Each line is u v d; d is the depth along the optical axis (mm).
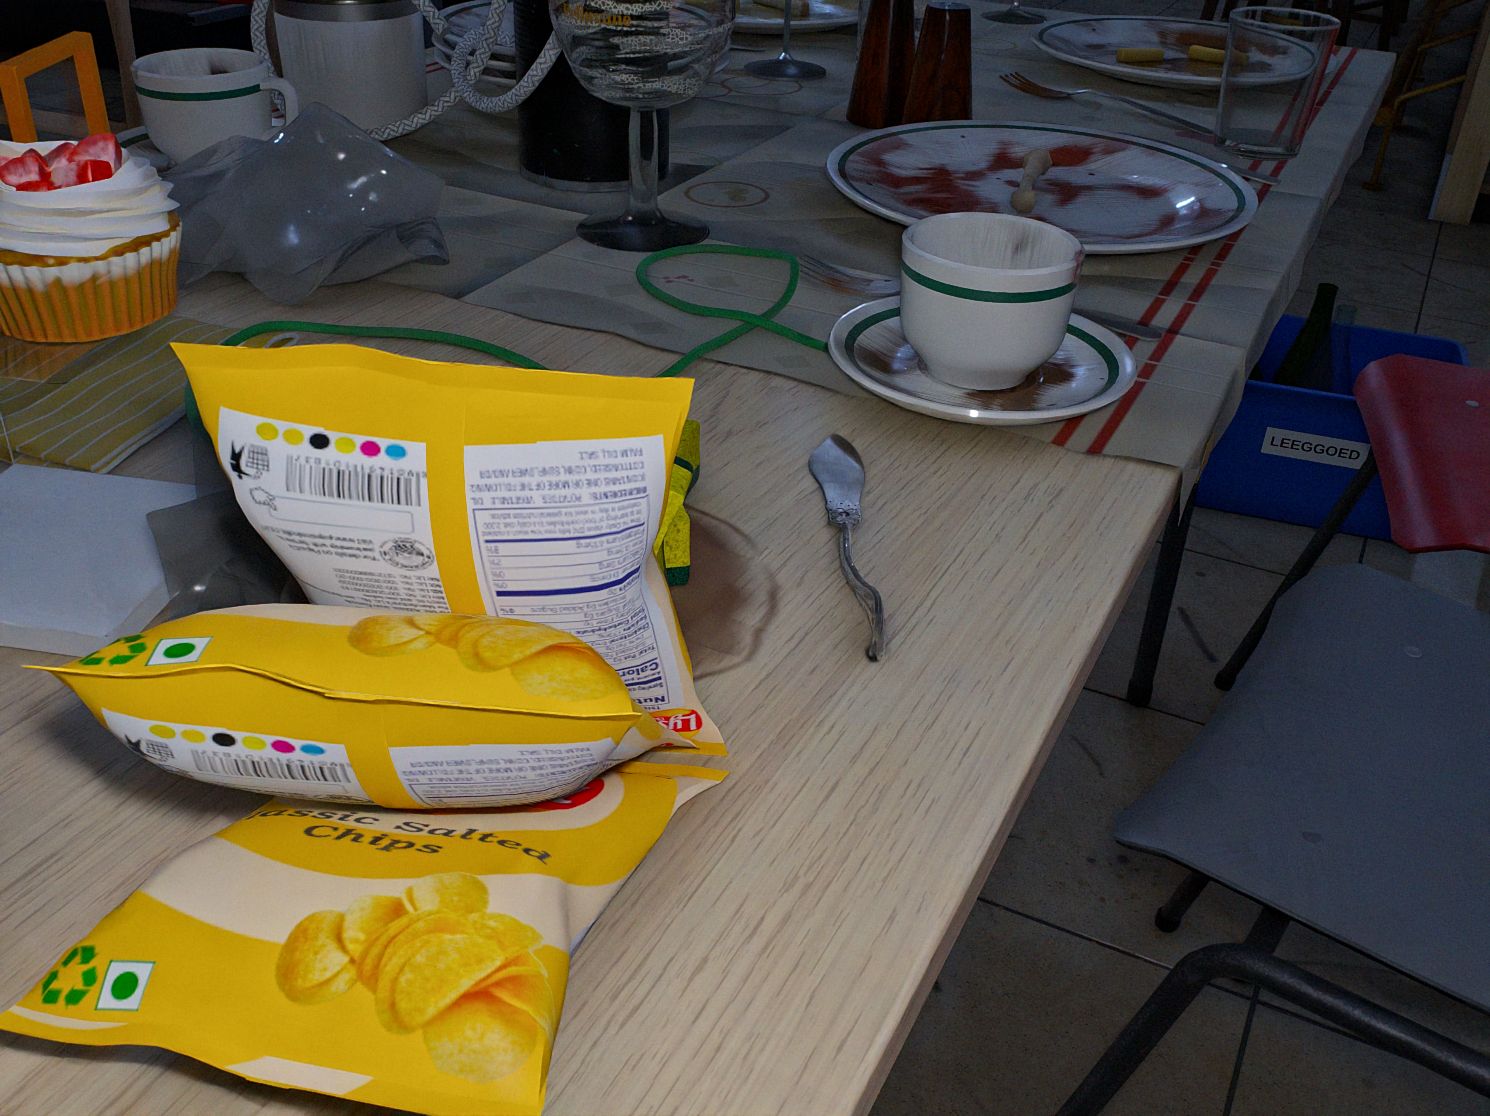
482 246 800
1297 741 891
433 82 1128
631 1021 336
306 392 318
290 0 923
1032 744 432
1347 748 889
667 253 790
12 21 4291
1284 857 794
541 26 846
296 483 322
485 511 322
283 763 287
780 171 948
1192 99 1171
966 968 1312
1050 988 1295
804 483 571
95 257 408
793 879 379
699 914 367
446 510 322
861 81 1044
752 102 1108
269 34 2805
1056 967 1317
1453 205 3332
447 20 1062
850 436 609
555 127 875
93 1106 311
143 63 868
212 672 273
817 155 985
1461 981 721
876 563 520
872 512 553
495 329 697
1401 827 830
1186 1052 1238
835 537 535
